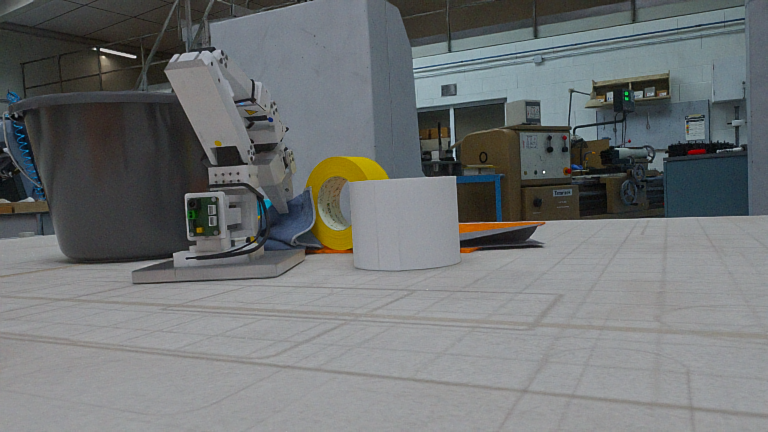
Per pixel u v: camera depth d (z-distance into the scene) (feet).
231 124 2.224
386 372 0.916
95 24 42.665
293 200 2.862
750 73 7.010
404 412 0.748
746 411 0.694
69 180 2.774
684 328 1.084
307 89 6.173
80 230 2.824
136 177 2.783
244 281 1.998
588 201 14.404
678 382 0.803
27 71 42.239
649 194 16.050
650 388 0.786
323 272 2.120
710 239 2.513
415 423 0.711
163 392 0.878
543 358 0.946
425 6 43.101
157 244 2.884
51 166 2.802
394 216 2.045
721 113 23.235
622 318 1.186
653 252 2.185
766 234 2.591
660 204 15.153
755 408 0.702
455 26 42.215
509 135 12.768
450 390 0.820
